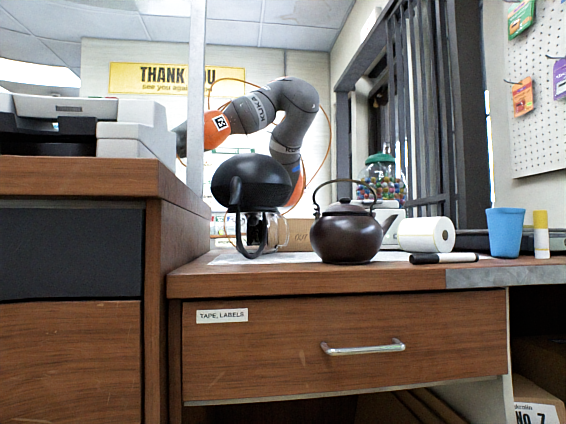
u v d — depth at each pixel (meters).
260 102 1.201
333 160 3.929
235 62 3.929
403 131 2.045
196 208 0.795
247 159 0.640
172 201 0.517
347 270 0.500
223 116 1.145
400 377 0.512
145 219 0.442
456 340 0.530
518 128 1.256
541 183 1.187
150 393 0.428
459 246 0.947
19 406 0.400
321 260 0.655
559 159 1.090
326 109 4.060
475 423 0.623
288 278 0.484
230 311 0.481
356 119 3.173
